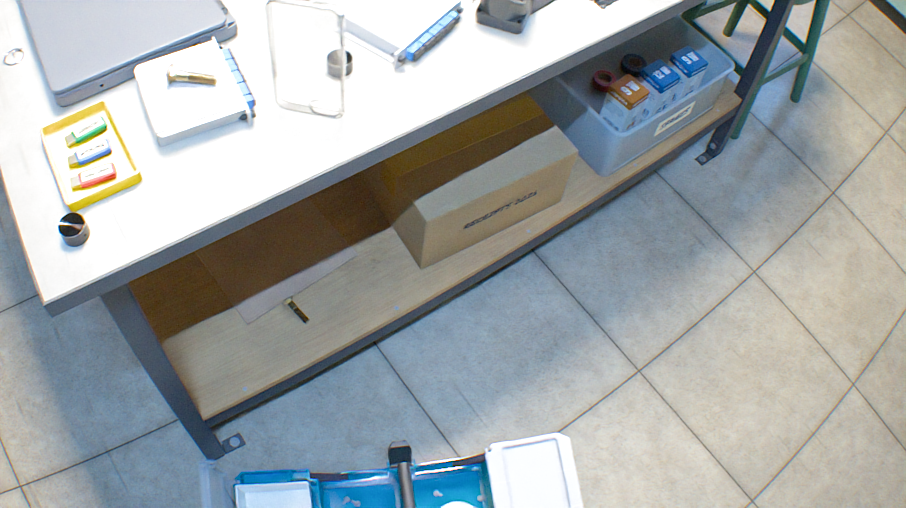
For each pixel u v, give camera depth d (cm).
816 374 133.7
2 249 148.9
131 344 81.6
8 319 137.3
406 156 125.0
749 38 207.4
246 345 116.4
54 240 66.6
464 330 143.0
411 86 82.3
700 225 161.2
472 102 81.1
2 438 118.5
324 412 130.3
